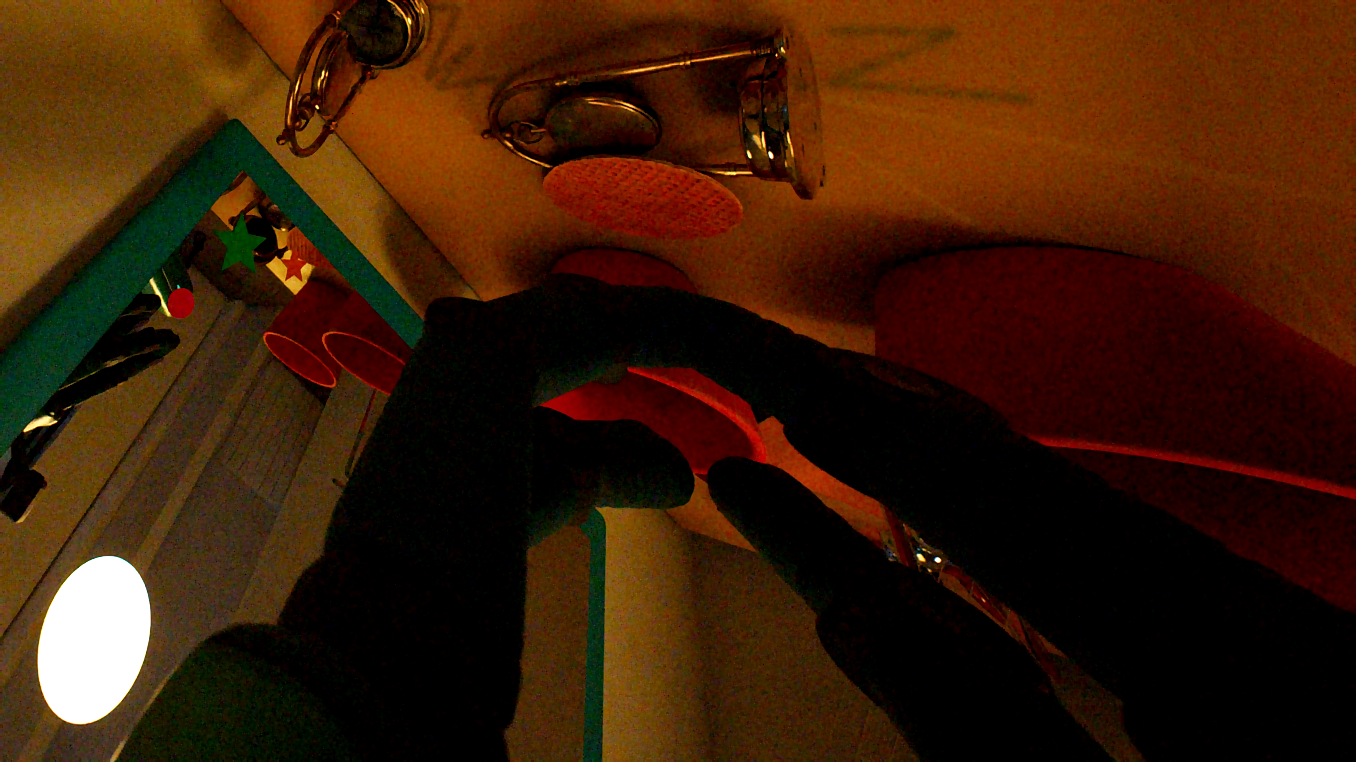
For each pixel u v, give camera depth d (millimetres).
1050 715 52
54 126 235
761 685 371
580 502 86
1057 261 160
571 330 73
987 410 56
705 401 195
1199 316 134
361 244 334
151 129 267
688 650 394
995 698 54
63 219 222
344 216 333
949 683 56
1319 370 119
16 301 200
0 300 197
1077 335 141
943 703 55
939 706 55
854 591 66
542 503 80
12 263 204
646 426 96
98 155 243
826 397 63
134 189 248
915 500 52
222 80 311
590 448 88
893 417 57
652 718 340
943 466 51
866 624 64
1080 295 149
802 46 160
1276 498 139
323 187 331
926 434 54
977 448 50
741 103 156
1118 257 155
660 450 89
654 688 353
